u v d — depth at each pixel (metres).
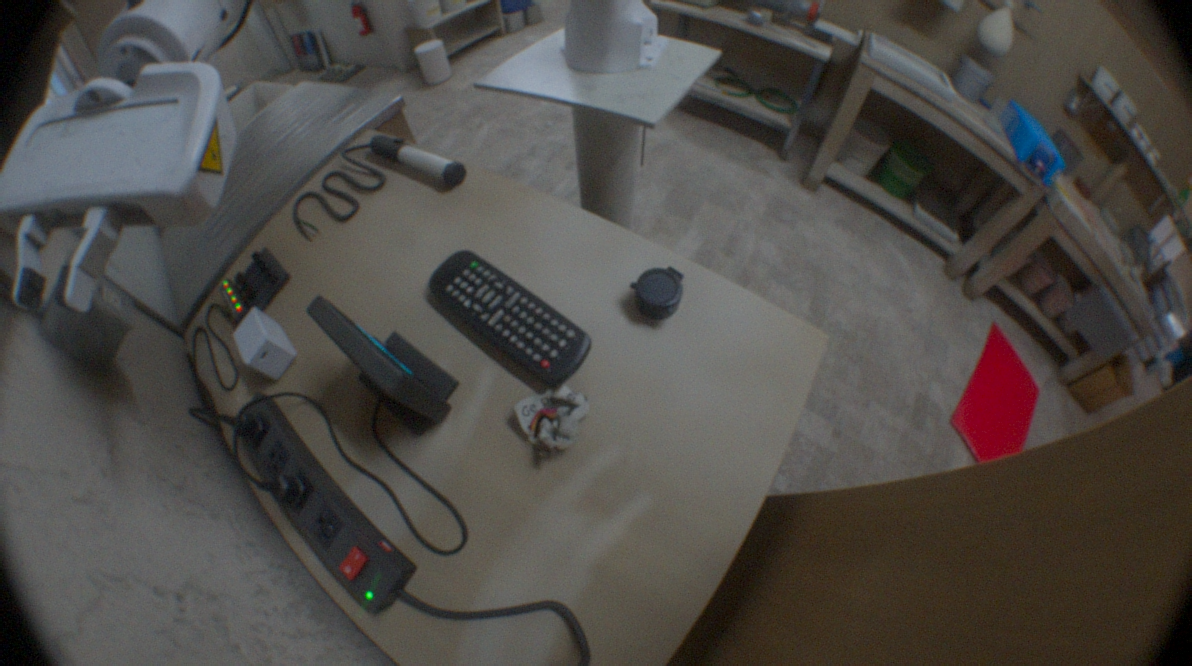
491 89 0.523
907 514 0.146
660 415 0.318
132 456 0.145
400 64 2.380
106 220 0.060
